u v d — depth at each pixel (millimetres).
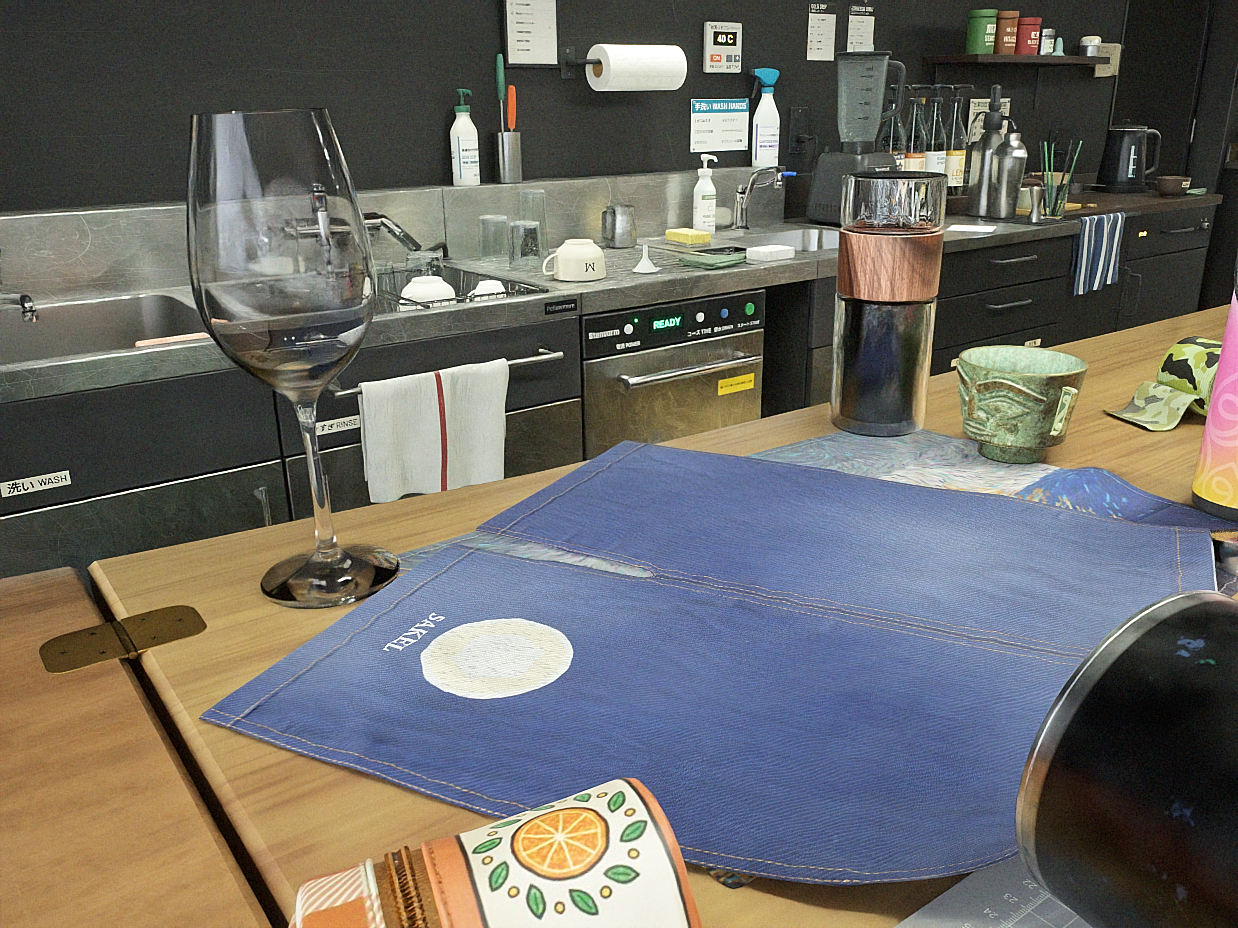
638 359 2003
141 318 1895
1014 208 2803
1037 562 531
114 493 1492
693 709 407
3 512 1411
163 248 1928
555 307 1851
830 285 2269
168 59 1910
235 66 1982
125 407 1468
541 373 1877
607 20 2435
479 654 449
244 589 519
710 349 2108
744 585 510
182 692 429
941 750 380
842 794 357
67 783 372
